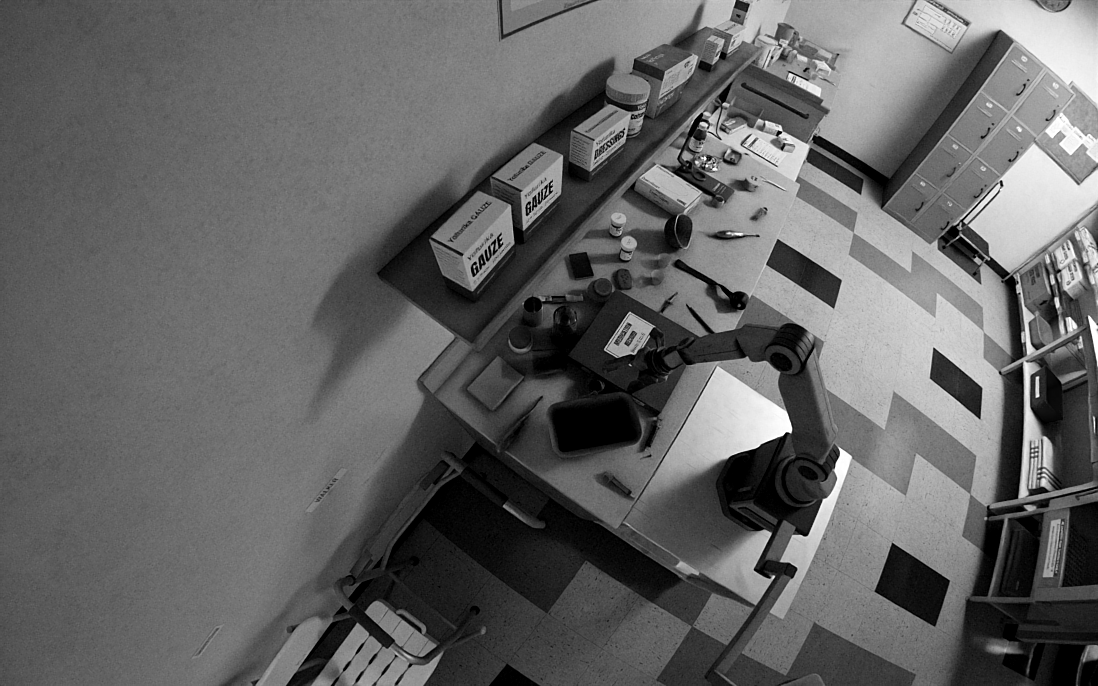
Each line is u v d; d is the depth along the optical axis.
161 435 0.375
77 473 0.265
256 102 0.302
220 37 0.231
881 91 2.393
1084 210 1.593
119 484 0.328
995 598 1.197
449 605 1.501
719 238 1.330
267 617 0.844
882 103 2.459
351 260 0.558
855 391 2.025
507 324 1.145
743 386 1.118
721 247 1.311
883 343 2.184
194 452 0.439
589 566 1.609
